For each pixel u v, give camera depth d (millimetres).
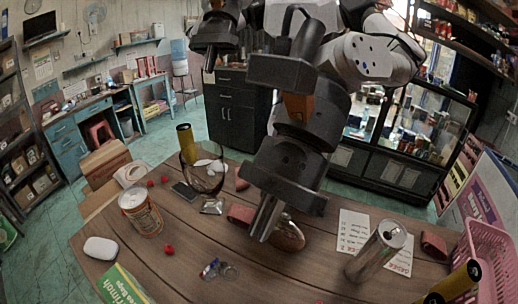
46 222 999
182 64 2760
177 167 594
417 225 399
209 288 299
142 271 305
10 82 648
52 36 874
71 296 615
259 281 317
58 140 1225
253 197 500
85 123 1809
